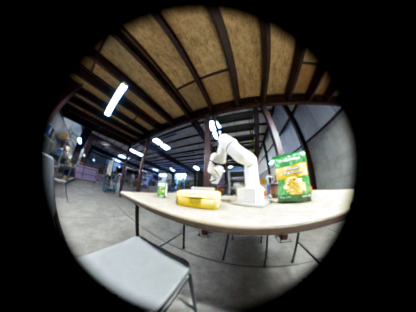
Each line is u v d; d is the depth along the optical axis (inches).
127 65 31.17
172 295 3.95
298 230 3.95
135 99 61.90
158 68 39.36
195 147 448.85
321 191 11.38
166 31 15.67
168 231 46.69
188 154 536.09
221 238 41.16
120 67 30.50
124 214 55.64
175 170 946.84
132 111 67.78
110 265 4.68
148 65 35.01
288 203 10.65
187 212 11.02
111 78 35.32
